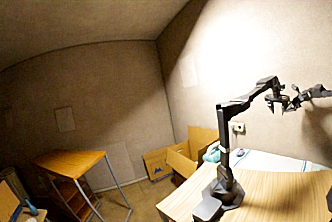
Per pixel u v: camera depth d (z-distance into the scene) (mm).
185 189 497
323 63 203
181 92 1632
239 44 735
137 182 1715
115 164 1608
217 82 1041
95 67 1536
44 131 1122
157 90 1980
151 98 1928
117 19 1157
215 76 1047
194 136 1447
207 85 1168
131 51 1791
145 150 1845
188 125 1538
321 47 184
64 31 950
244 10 577
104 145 1559
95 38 1411
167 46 1701
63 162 762
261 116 693
